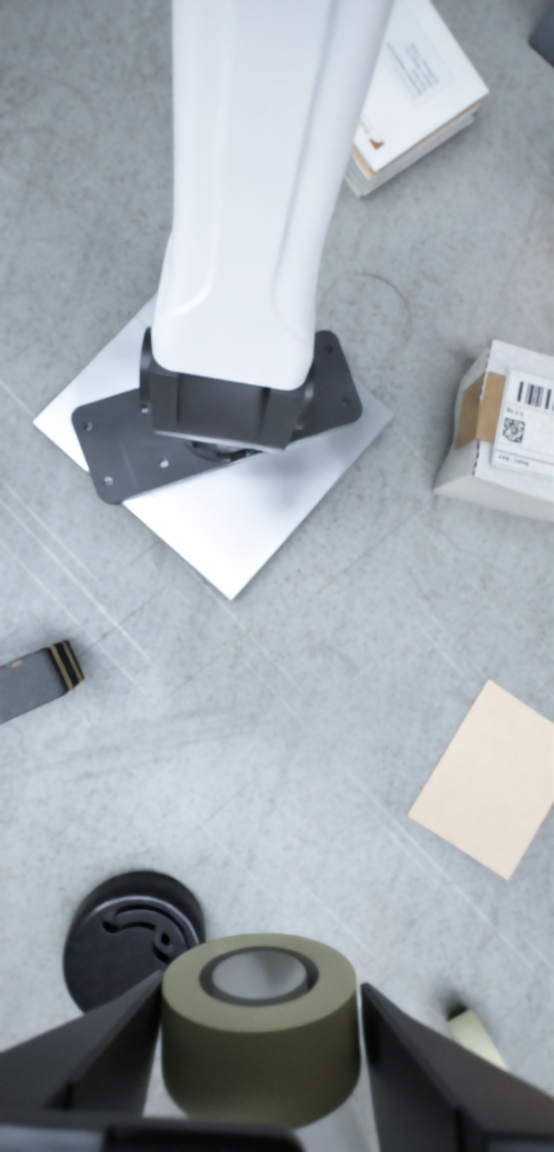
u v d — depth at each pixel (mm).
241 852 377
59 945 361
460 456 366
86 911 345
